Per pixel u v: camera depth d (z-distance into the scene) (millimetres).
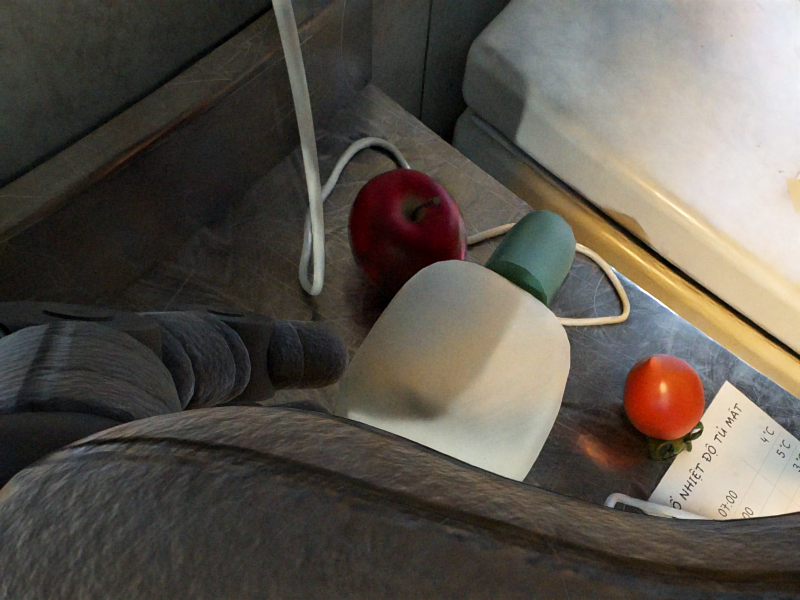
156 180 297
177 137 294
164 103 288
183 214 326
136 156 279
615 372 416
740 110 551
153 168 291
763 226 515
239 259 349
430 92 608
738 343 578
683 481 403
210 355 88
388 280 330
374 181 316
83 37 273
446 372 163
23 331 66
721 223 500
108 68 290
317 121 387
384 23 468
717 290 537
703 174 510
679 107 525
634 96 510
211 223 351
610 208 520
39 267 269
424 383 161
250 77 314
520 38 484
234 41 312
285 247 361
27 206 254
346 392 176
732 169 524
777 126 562
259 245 356
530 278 188
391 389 160
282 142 367
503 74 474
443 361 164
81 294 298
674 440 385
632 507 386
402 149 413
